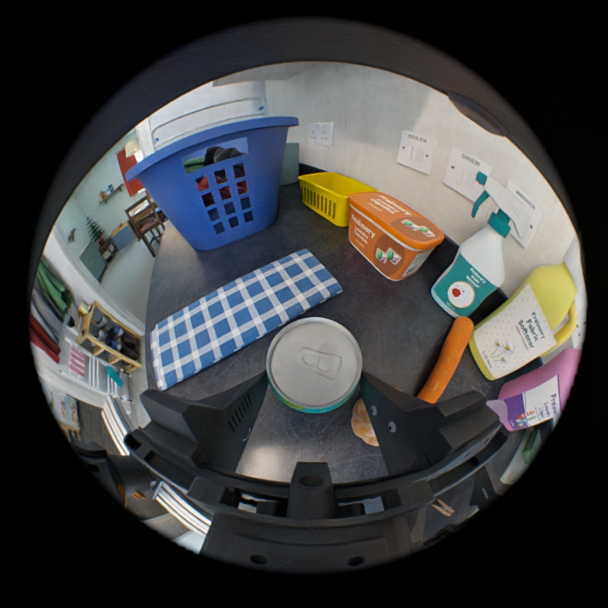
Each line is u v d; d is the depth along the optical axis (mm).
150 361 192
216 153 259
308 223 393
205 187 254
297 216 417
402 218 236
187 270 313
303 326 116
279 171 291
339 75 178
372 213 236
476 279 164
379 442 67
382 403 73
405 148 225
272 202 340
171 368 179
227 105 427
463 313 208
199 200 234
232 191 258
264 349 216
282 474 119
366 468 119
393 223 223
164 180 165
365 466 121
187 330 219
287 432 153
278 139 218
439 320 230
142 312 1299
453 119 98
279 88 364
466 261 169
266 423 159
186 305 259
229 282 287
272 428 156
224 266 313
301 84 283
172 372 175
